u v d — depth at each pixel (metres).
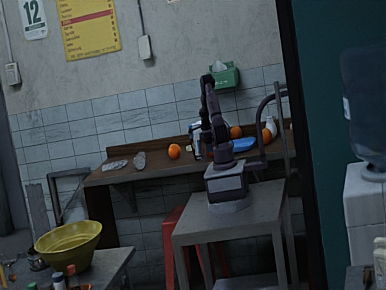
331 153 2.817
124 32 4.457
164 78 4.448
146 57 4.409
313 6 2.711
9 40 4.707
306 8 2.720
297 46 2.765
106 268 3.056
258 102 4.306
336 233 2.883
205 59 4.343
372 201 2.394
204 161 4.064
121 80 4.535
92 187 4.435
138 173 4.172
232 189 3.516
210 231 3.391
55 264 3.030
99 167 4.498
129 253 3.159
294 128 2.838
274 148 3.973
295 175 4.339
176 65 4.406
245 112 4.344
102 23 4.482
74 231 3.251
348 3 2.670
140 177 4.174
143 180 4.645
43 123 4.770
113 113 4.602
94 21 4.495
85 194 4.330
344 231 2.872
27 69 4.715
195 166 4.057
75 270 3.043
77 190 4.773
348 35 2.696
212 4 4.255
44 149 4.812
